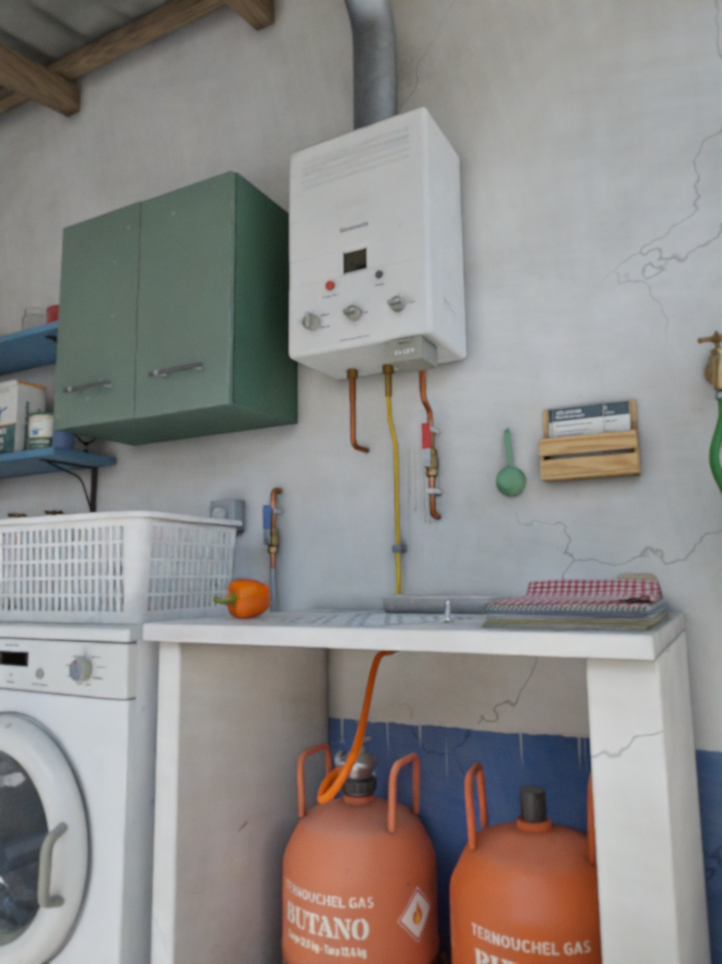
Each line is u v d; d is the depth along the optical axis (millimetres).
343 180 1569
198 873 1246
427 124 1498
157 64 2231
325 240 1573
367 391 1731
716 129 1423
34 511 2254
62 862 1203
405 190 1491
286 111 1959
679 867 916
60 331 1868
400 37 1809
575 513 1463
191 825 1240
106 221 1834
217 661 1334
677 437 1389
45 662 1338
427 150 1488
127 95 2281
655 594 1144
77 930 1228
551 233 1559
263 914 1398
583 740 1404
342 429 1752
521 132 1621
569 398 1497
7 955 1234
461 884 1190
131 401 1714
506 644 937
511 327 1577
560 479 1456
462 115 1698
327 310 1548
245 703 1399
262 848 1411
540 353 1538
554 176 1571
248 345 1652
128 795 1222
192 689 1269
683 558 1358
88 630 1295
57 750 1285
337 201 1570
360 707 1640
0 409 2134
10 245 2480
